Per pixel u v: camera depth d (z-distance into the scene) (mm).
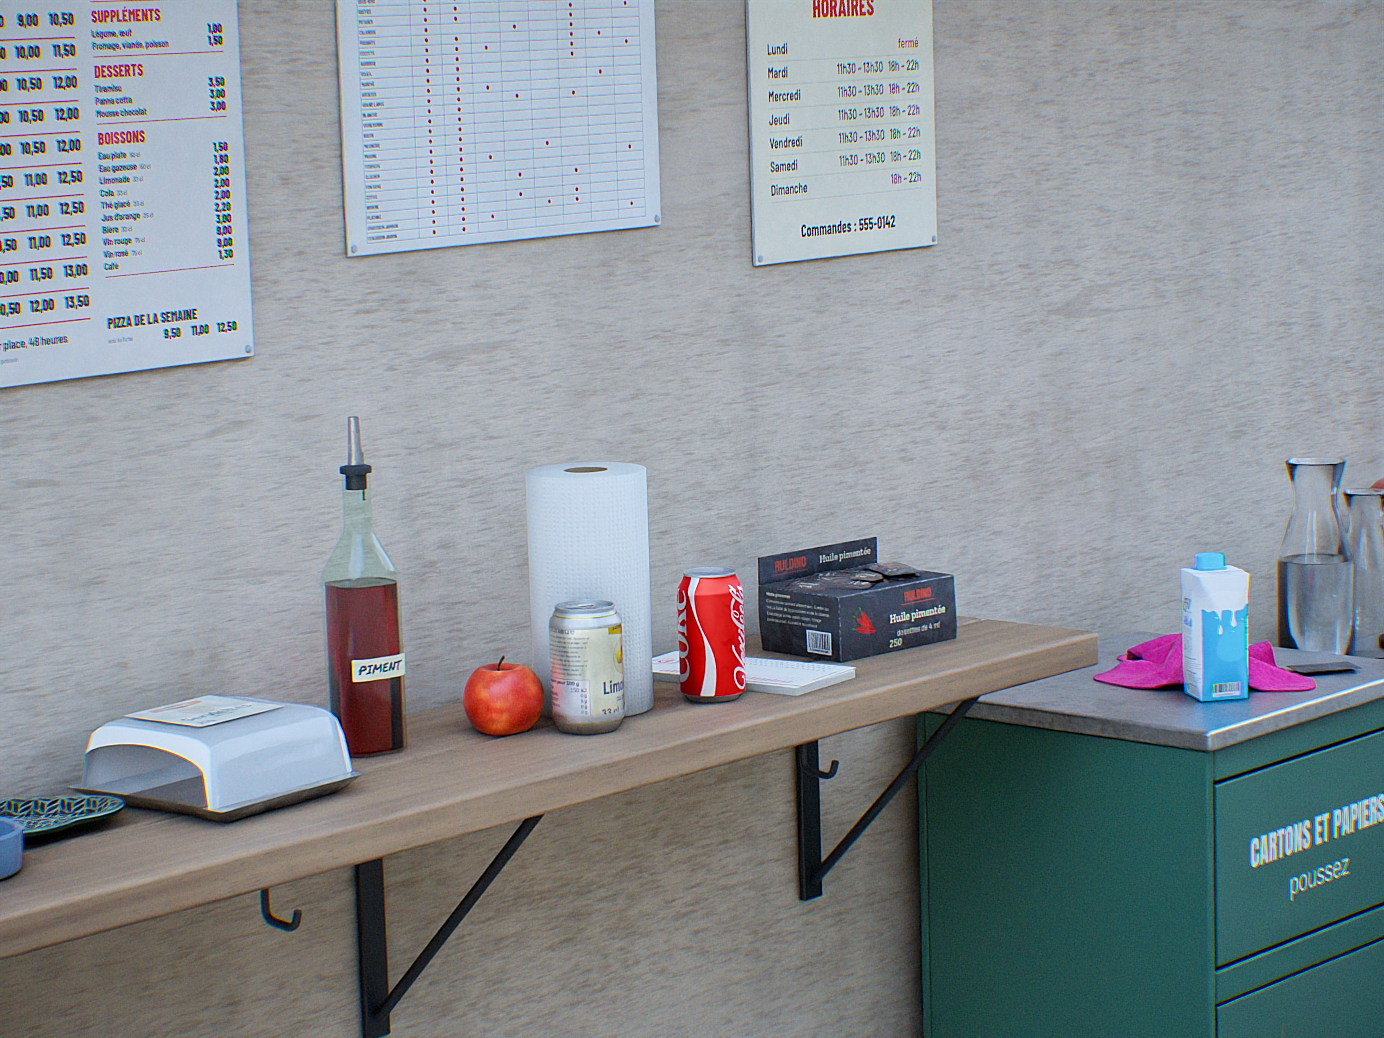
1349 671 3922
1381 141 4565
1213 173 4289
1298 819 3785
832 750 3836
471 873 3443
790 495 3753
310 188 3225
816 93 3727
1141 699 3805
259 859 2837
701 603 3339
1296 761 3773
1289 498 4467
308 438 3246
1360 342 4563
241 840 2867
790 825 3794
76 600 3063
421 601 3366
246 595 3205
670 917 3662
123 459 3089
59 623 3051
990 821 3847
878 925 3918
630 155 3526
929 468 3924
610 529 3273
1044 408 4073
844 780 3855
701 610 3340
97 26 3025
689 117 3592
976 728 3843
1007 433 4024
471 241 3373
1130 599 4228
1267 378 4410
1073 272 4094
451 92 3339
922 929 3931
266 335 3199
